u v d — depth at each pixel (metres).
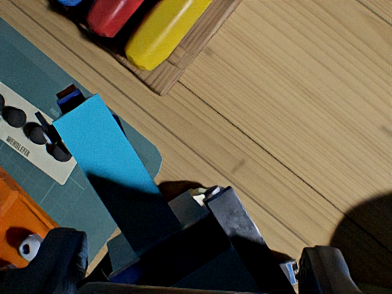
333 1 0.447
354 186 0.442
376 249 0.437
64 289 0.172
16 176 0.500
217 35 0.467
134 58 0.434
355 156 0.442
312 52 0.450
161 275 0.194
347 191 0.443
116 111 0.483
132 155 0.205
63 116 0.202
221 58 0.466
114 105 0.484
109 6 0.438
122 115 0.482
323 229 0.446
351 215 0.442
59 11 0.497
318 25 0.450
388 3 0.438
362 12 0.443
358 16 0.443
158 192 0.206
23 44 0.501
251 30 0.461
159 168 0.473
